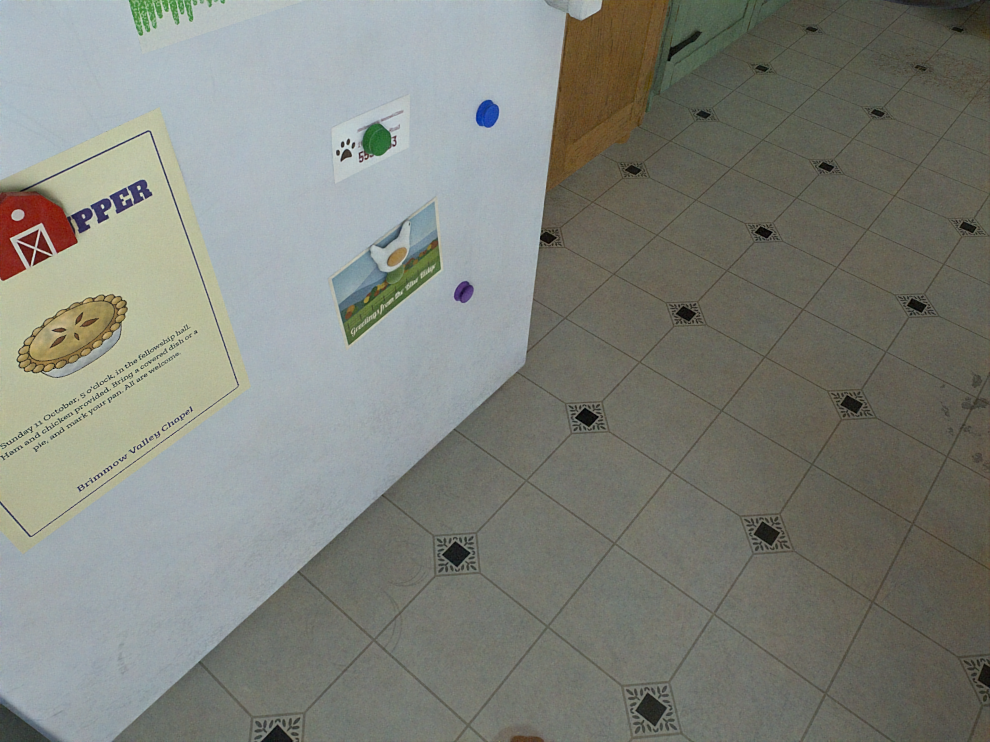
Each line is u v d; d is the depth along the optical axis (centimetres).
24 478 54.3
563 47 138.9
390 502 117.0
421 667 100.9
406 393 93.3
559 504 118.2
